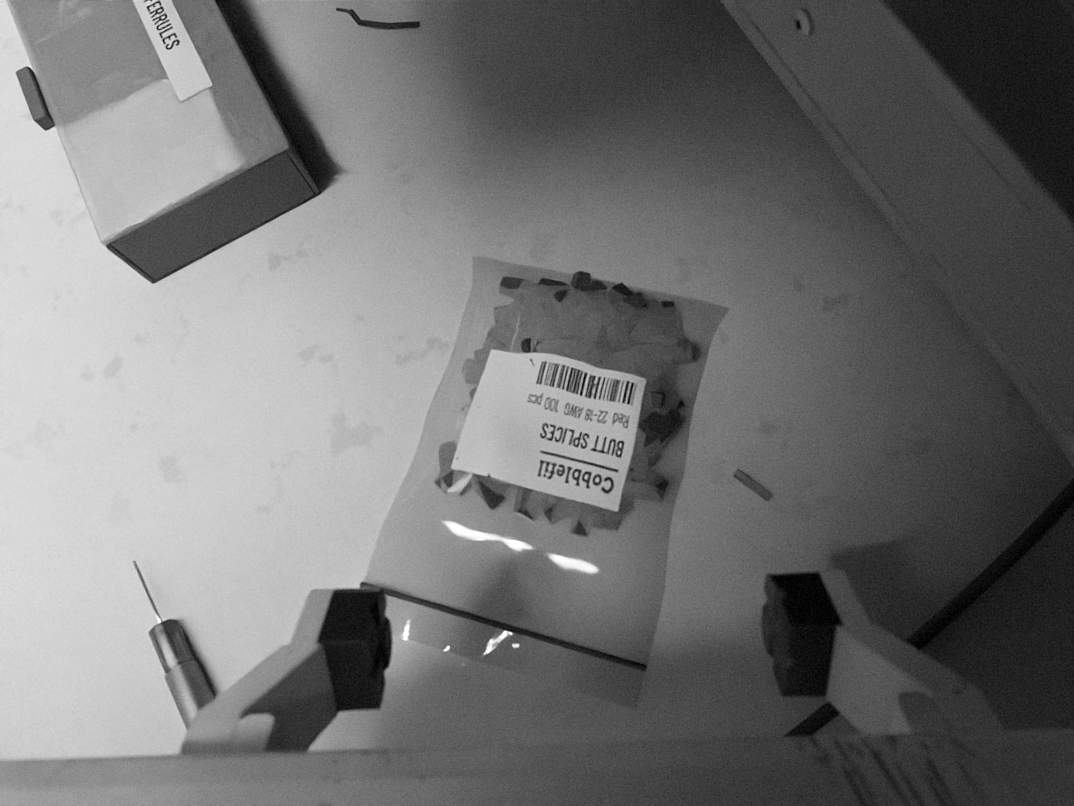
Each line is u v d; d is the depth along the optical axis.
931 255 0.166
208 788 0.116
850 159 0.176
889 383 0.244
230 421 0.267
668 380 0.242
